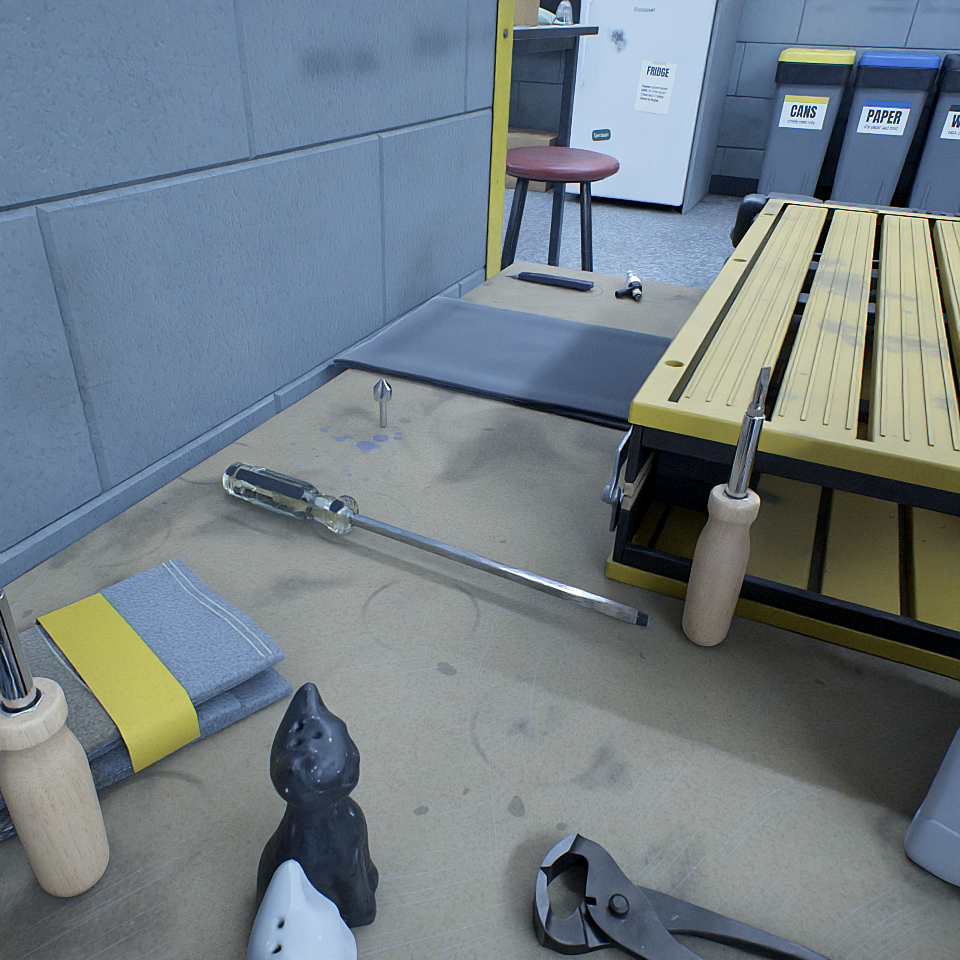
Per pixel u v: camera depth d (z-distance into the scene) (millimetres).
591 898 344
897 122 3309
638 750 426
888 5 3484
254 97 688
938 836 359
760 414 423
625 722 443
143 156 596
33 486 576
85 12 528
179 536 578
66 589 523
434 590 535
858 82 3294
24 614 501
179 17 597
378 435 724
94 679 412
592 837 381
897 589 530
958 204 3358
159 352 655
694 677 475
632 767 417
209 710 421
